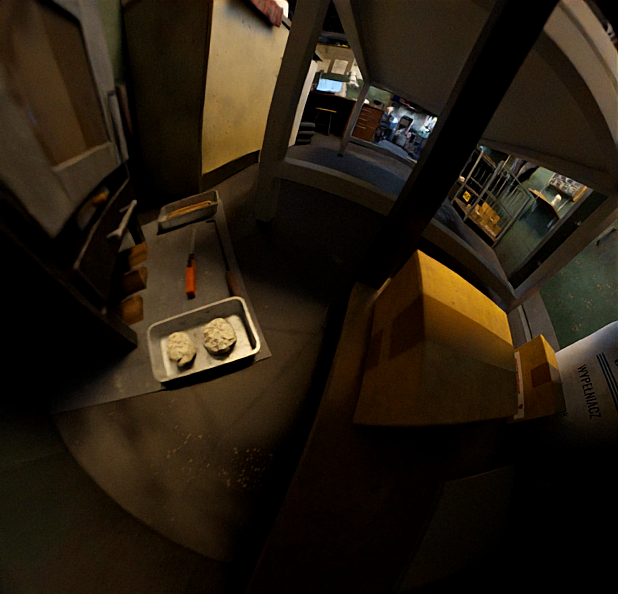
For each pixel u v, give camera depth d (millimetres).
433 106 593
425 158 129
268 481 208
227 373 316
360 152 1631
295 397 325
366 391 187
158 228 450
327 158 1132
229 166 661
